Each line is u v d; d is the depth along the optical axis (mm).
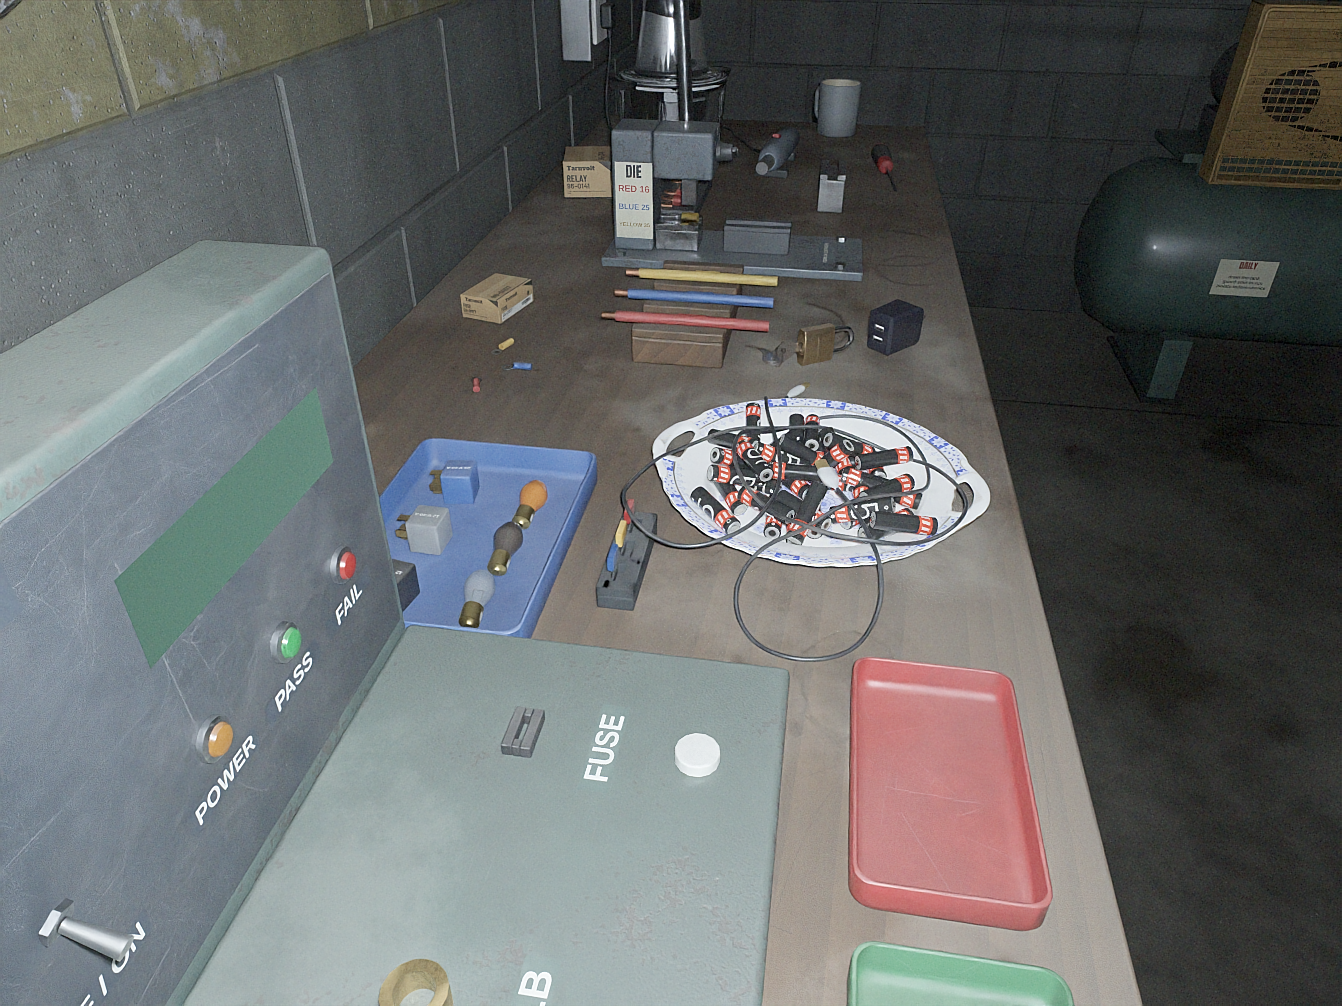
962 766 570
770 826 467
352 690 522
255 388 404
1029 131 3142
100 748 331
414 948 414
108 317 385
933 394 977
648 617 687
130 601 339
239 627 409
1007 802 548
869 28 3052
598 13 1672
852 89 1845
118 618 334
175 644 367
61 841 317
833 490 804
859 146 1841
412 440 898
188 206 747
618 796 481
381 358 1047
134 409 335
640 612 691
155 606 352
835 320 1136
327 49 933
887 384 996
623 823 468
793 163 1735
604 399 967
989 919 479
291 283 428
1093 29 2951
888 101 3163
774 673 555
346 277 1004
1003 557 747
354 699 530
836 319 1138
